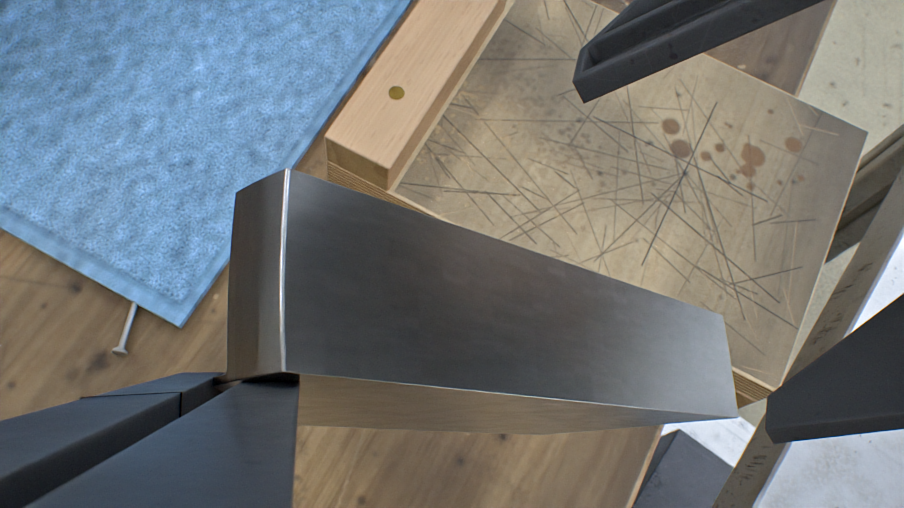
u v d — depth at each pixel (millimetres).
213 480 52
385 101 331
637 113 366
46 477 58
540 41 376
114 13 378
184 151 353
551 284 150
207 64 371
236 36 379
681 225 345
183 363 321
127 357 320
